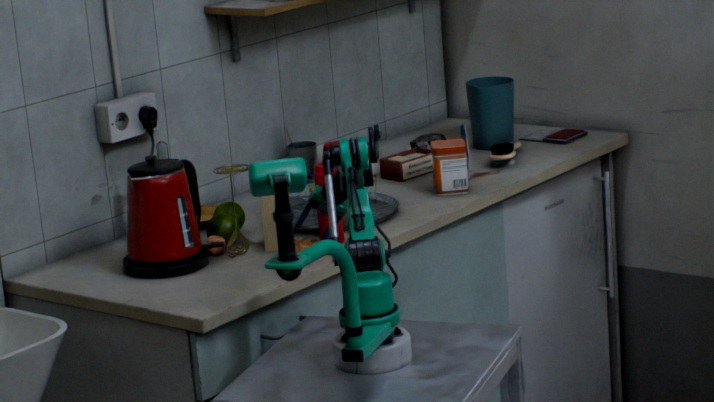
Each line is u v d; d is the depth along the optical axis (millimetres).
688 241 4367
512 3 4523
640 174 4407
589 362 4448
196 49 3931
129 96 3756
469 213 3848
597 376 4489
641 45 4306
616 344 4545
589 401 4469
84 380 3477
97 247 3736
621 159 4432
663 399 4543
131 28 3764
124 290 3412
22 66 3534
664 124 4323
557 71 4488
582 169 4319
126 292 3397
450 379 2996
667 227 4396
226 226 3619
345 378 3043
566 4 4417
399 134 4571
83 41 3658
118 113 3700
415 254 3753
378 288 3039
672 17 4230
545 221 4207
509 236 4087
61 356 3505
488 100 4257
